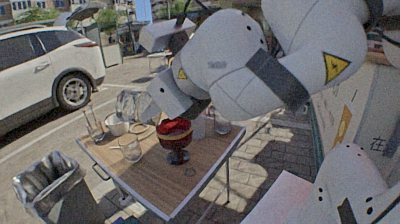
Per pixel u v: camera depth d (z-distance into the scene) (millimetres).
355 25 94
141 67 6128
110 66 7605
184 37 214
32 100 1922
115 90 3556
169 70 228
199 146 643
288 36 132
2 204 830
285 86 123
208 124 781
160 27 191
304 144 1394
